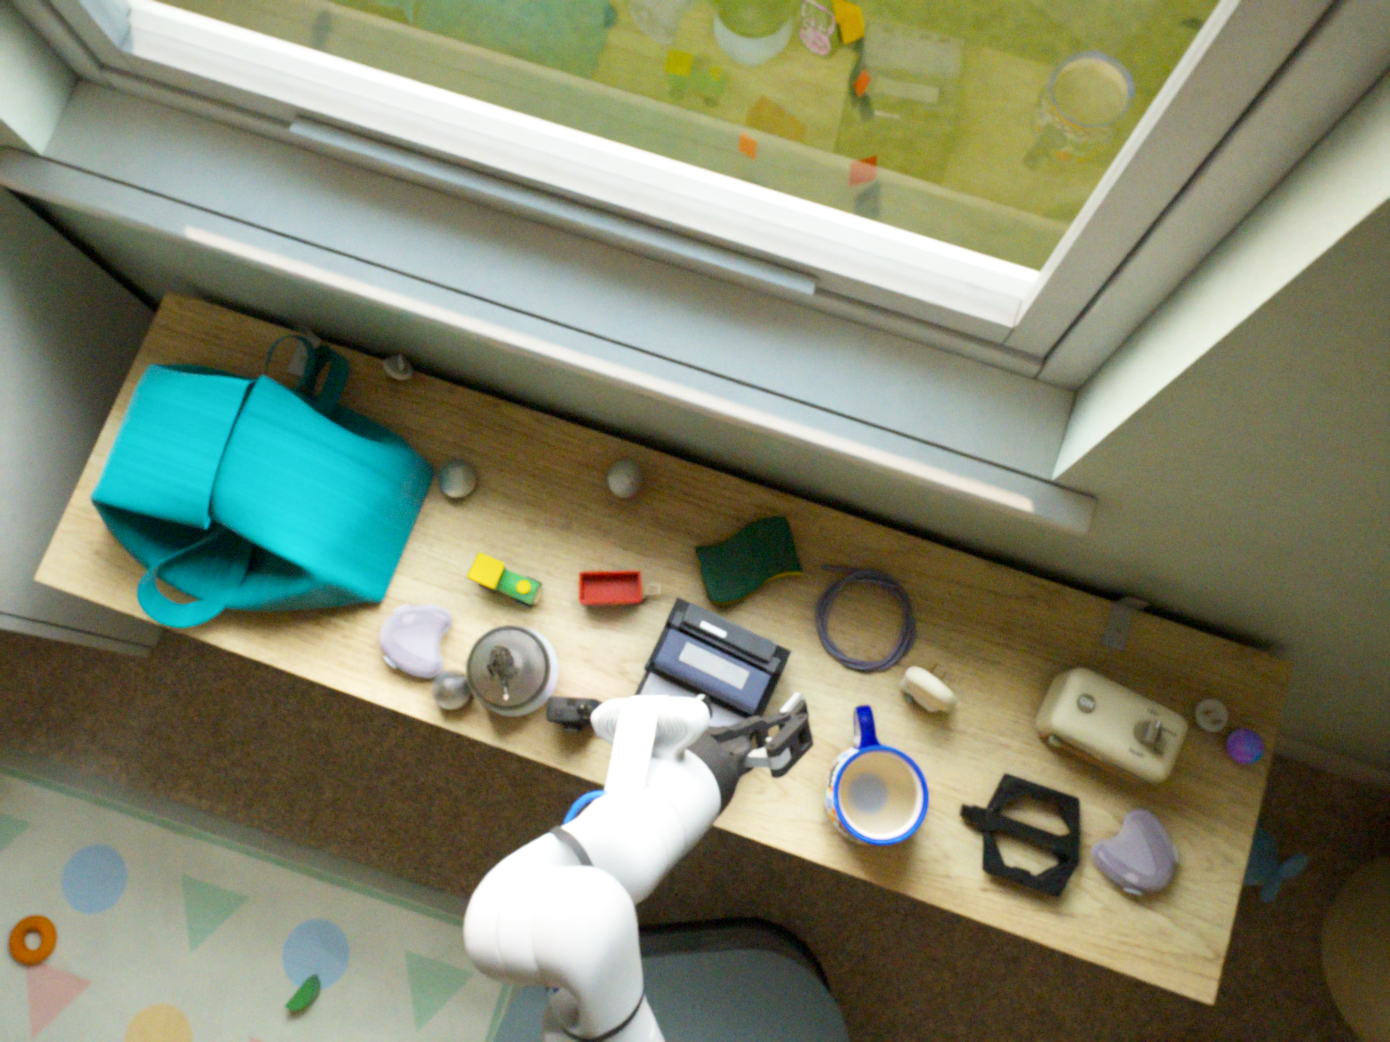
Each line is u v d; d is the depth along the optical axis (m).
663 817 0.792
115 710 1.917
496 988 1.802
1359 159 0.569
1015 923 1.223
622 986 0.708
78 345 1.423
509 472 1.341
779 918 1.820
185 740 1.904
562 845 0.769
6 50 1.045
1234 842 1.234
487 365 1.304
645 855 0.765
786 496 1.326
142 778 1.893
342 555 1.231
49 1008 1.815
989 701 1.272
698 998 1.516
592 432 1.349
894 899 1.821
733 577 1.282
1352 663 1.260
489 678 1.208
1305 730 1.674
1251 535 0.992
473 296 1.091
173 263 1.346
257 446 1.206
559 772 1.876
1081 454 0.952
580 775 1.267
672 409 1.222
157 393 1.233
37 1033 1.807
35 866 1.861
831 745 1.267
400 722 1.900
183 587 1.281
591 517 1.328
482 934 0.706
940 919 1.813
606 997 0.696
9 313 1.290
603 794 0.806
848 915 1.818
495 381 1.358
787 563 1.283
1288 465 0.831
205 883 1.848
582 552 1.319
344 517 1.219
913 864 1.238
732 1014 1.510
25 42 1.063
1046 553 1.259
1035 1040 1.772
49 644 1.944
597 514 1.328
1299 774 1.843
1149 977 1.208
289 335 1.298
